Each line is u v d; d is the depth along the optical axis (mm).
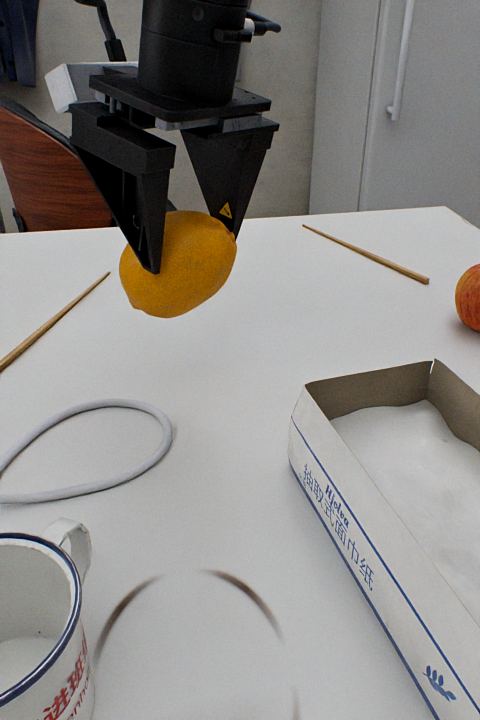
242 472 448
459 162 1878
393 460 412
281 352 592
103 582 367
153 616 347
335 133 2098
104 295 700
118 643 334
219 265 431
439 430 439
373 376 434
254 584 365
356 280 732
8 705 237
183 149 2337
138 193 398
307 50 2232
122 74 396
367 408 455
